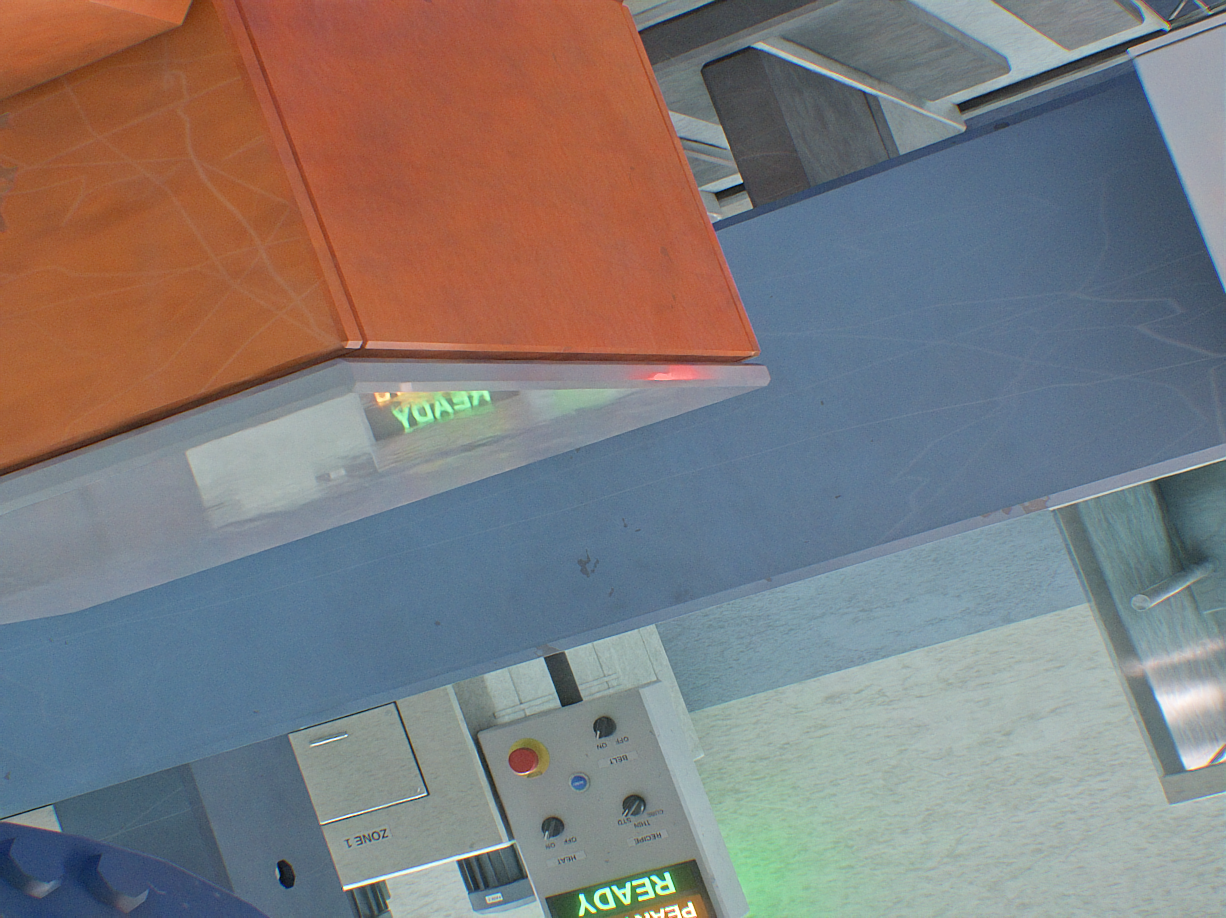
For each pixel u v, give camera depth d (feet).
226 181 0.760
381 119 0.839
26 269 0.788
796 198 1.817
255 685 1.996
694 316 1.073
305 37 0.807
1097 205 1.734
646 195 1.076
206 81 0.761
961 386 1.775
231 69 0.758
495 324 0.862
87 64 0.764
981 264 1.766
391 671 1.951
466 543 1.922
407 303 0.800
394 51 0.873
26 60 0.743
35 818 11.871
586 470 1.883
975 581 13.342
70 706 2.059
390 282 0.794
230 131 0.759
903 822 13.552
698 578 1.854
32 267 0.787
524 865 11.027
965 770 13.413
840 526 1.812
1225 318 1.707
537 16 1.033
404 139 0.851
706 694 13.929
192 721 2.018
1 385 0.793
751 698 13.834
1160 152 1.717
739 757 13.876
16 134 0.787
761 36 3.442
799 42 3.686
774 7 3.394
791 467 1.824
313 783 11.323
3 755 2.085
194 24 0.762
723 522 1.845
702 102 3.906
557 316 0.920
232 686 2.003
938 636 13.430
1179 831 13.020
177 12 0.747
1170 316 1.720
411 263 0.816
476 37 0.955
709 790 13.951
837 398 1.808
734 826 13.907
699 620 13.923
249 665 1.997
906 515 1.794
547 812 10.957
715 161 4.451
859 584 13.576
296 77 0.789
